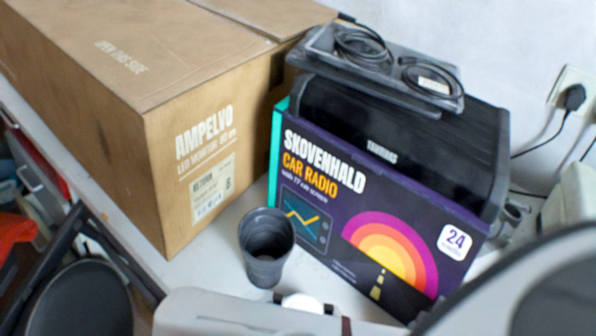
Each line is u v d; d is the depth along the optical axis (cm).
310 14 71.9
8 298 116.0
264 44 56.7
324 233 52.2
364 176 43.4
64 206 91.4
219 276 51.3
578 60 64.7
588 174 57.9
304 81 46.0
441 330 5.7
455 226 38.2
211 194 55.1
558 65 67.1
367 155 43.1
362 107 43.0
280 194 55.1
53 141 67.6
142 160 42.6
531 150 74.3
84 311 90.3
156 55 48.1
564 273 5.1
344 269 52.6
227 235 57.1
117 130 44.2
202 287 49.5
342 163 44.8
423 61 47.8
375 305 51.4
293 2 76.9
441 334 5.6
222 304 21.8
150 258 51.7
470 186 36.7
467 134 41.9
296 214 54.5
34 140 67.9
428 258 42.2
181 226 51.2
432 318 6.0
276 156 52.1
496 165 37.5
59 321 82.5
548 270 5.4
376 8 86.1
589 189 54.4
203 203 54.0
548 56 67.6
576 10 62.0
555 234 5.9
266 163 68.8
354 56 45.7
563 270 5.2
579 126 68.7
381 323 49.3
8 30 63.1
